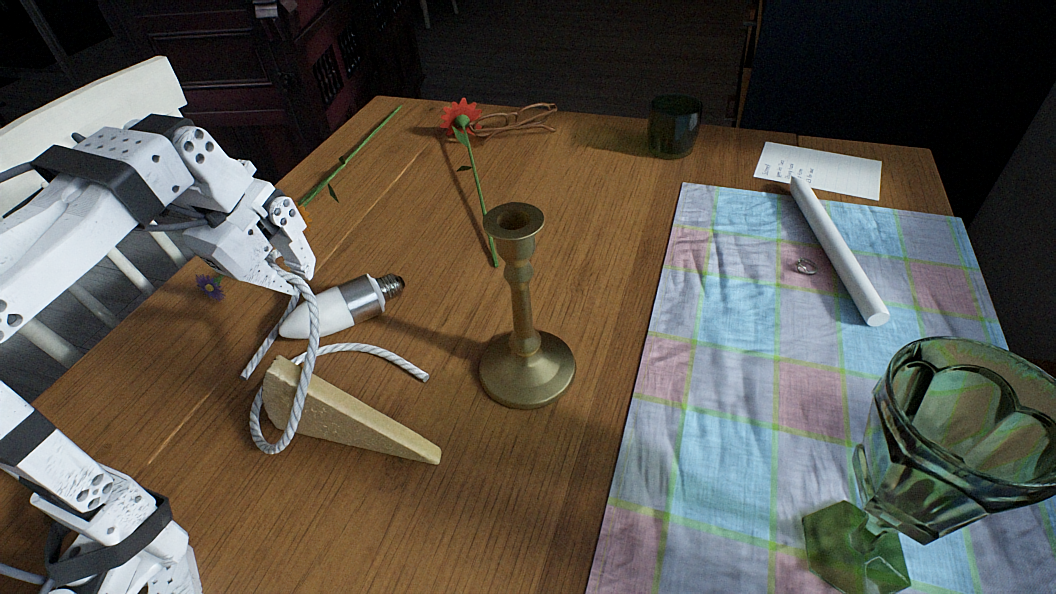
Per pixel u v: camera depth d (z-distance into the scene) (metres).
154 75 0.787
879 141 1.315
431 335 0.545
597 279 0.588
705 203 0.670
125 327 0.581
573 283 0.586
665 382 0.485
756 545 0.382
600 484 0.423
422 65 2.982
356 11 1.801
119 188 0.283
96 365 0.545
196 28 1.381
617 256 0.612
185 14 1.359
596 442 0.449
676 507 0.405
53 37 2.557
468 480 0.432
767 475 0.418
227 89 1.491
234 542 0.408
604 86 2.648
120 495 0.319
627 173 0.731
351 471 0.444
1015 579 0.354
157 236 0.804
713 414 0.459
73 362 0.695
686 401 0.470
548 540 0.395
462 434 0.463
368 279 0.546
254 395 0.506
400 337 0.546
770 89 1.317
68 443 0.286
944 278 0.554
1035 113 1.170
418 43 3.228
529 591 0.371
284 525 0.415
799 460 0.424
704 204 0.669
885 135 1.302
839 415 0.450
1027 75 1.129
